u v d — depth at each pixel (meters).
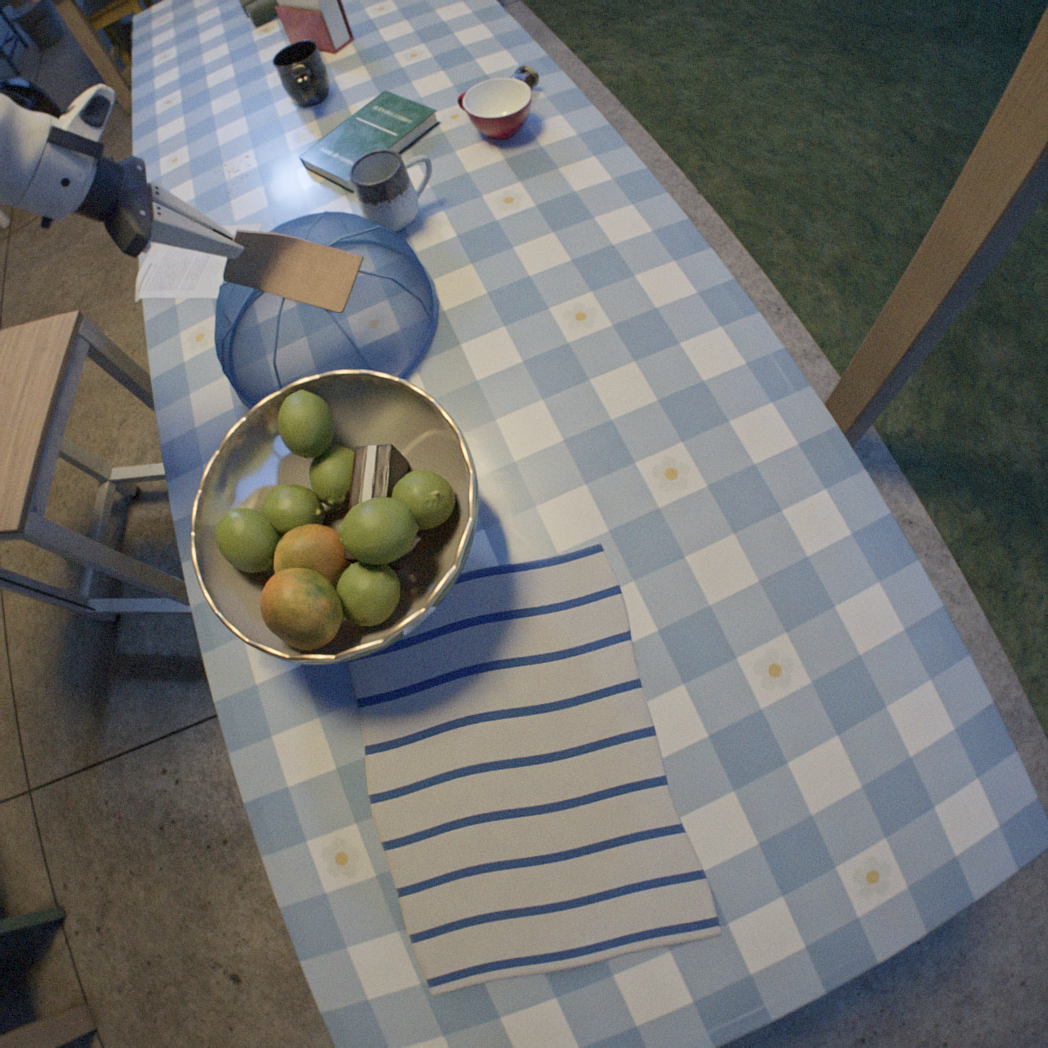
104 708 1.449
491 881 0.584
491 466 0.731
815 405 0.716
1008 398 1.508
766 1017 0.510
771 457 0.700
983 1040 0.989
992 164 0.649
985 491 1.433
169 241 0.565
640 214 0.836
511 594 0.679
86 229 2.087
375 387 0.657
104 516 1.490
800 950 0.529
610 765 0.611
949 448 1.481
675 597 0.661
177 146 1.025
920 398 1.534
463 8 1.077
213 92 1.076
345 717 0.653
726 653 0.636
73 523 1.641
